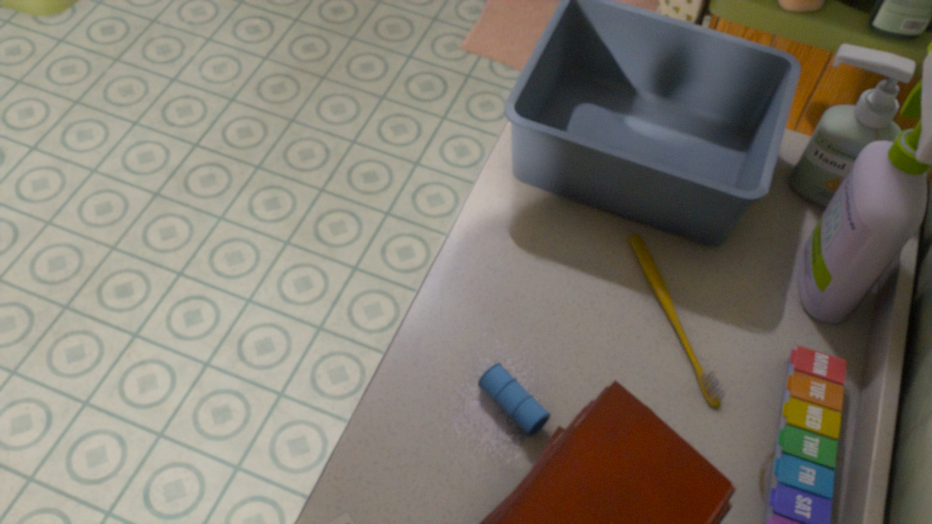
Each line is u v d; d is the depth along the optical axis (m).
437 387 0.754
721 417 0.754
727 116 0.949
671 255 0.849
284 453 1.553
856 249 0.733
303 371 1.647
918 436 0.678
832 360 0.762
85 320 1.681
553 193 0.884
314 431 1.580
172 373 1.629
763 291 0.831
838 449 0.743
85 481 1.504
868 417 0.729
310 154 1.951
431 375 0.760
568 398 0.755
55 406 1.578
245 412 1.593
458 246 0.840
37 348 1.641
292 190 1.891
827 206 0.807
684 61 0.922
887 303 0.790
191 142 1.951
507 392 0.727
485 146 1.996
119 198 1.851
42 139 1.930
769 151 0.803
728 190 0.774
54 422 1.561
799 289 0.829
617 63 0.953
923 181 0.701
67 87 2.023
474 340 0.782
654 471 0.605
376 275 1.779
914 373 0.734
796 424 0.725
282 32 2.171
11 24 2.130
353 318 1.719
